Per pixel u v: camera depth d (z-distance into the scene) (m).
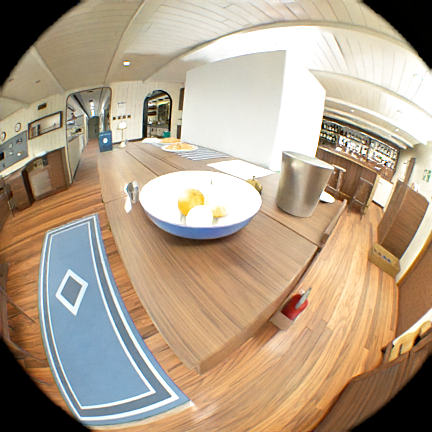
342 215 2.575
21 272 0.653
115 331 0.739
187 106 1.644
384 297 0.991
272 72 0.815
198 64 1.903
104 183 0.606
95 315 0.779
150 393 0.432
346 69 0.876
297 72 0.821
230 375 0.633
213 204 0.399
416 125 0.767
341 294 1.152
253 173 0.867
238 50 1.287
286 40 0.818
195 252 0.351
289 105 0.944
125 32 0.563
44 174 1.751
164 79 2.776
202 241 0.383
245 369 0.671
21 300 0.434
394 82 0.464
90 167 3.532
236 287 0.284
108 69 1.416
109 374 0.445
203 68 1.259
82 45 0.465
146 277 0.275
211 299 0.258
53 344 0.379
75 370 0.326
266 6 0.376
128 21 0.439
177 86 3.234
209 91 1.318
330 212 0.592
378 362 0.397
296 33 0.596
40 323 0.434
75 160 3.155
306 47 0.822
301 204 0.499
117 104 2.555
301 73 0.852
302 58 1.097
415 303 0.503
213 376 0.621
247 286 0.288
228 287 0.283
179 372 0.616
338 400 0.277
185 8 0.447
